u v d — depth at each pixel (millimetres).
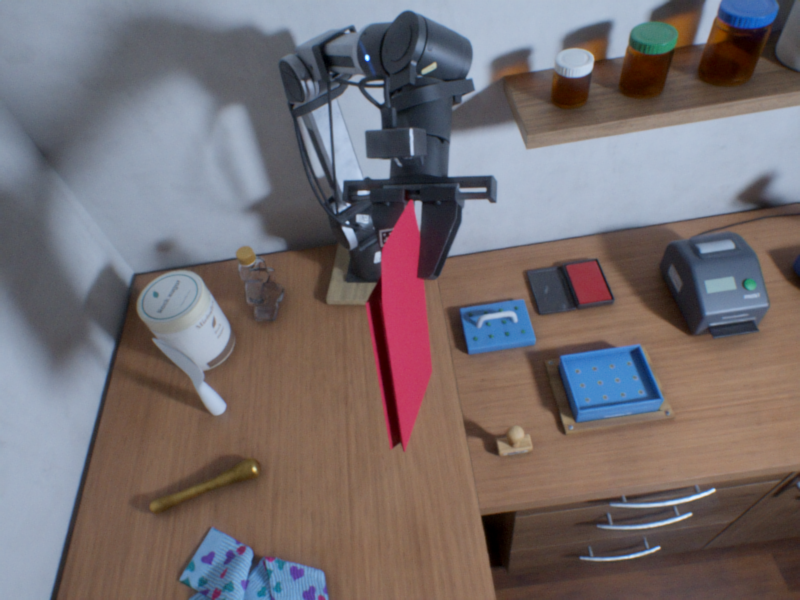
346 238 943
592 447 932
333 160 798
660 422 943
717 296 979
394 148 466
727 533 1333
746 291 978
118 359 1033
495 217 1159
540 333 1076
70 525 867
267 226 1116
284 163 1001
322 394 938
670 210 1195
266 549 798
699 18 866
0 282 798
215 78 865
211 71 855
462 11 822
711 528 1279
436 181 529
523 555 1302
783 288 1072
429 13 819
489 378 1031
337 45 647
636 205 1173
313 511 823
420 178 534
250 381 971
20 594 748
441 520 793
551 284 1139
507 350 1062
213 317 938
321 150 855
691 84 838
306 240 1157
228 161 986
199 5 779
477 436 967
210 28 805
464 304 1139
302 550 791
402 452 861
